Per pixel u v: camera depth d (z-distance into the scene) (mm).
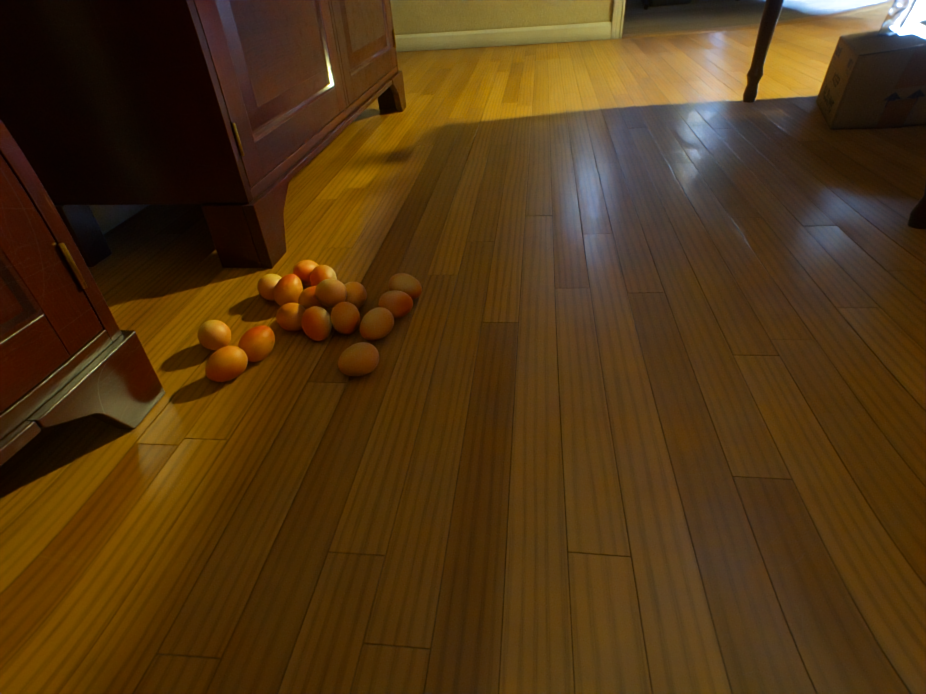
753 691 410
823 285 856
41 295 569
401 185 1364
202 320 890
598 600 470
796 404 648
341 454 627
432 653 443
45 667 462
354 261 1034
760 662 425
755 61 1706
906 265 887
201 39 827
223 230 993
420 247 1067
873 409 634
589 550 509
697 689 412
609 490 562
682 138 1515
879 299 815
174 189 967
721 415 641
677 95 1914
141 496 597
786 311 805
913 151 1288
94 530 564
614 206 1166
